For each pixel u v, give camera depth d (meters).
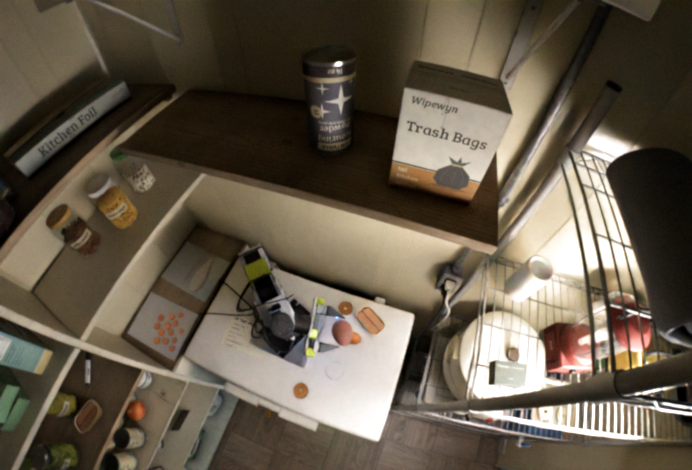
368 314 0.946
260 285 0.721
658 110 0.279
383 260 0.925
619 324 0.350
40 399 0.380
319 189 0.381
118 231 0.644
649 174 0.255
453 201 0.376
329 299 0.995
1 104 0.349
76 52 0.472
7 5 0.275
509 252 0.679
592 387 0.202
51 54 0.414
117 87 0.483
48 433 0.525
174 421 1.092
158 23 0.440
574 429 0.434
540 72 0.332
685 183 0.220
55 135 0.395
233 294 0.989
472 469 1.331
